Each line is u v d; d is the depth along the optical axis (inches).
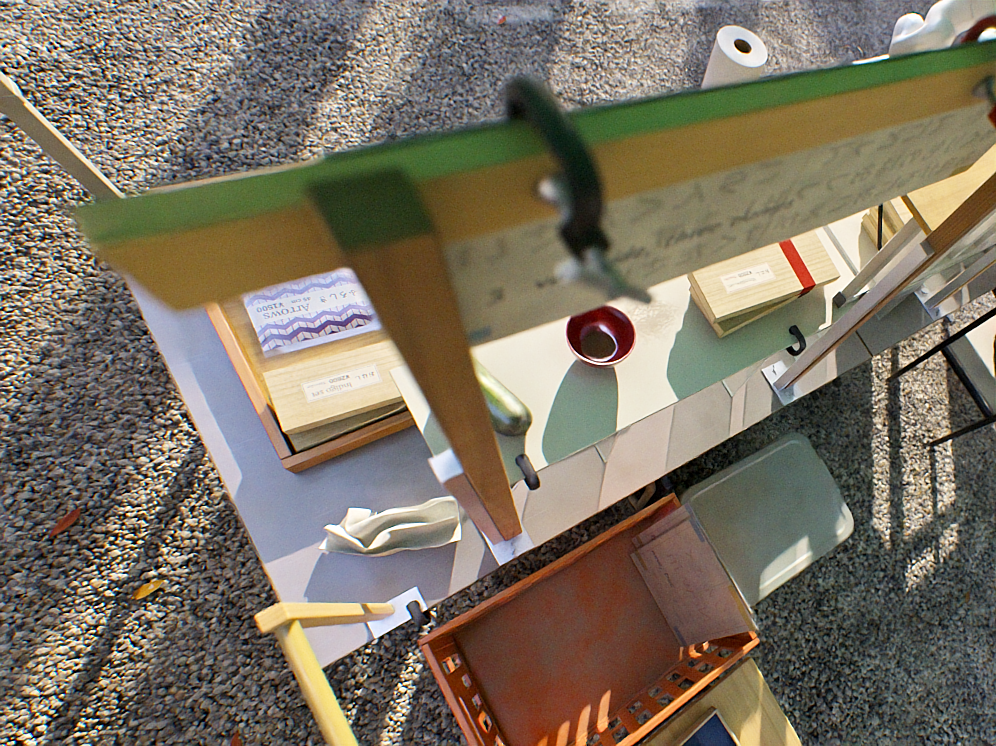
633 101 9.92
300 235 7.60
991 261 51.93
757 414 48.09
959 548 81.71
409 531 34.99
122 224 6.39
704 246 17.37
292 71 68.91
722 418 46.71
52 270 53.35
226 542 51.20
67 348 51.64
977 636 77.65
